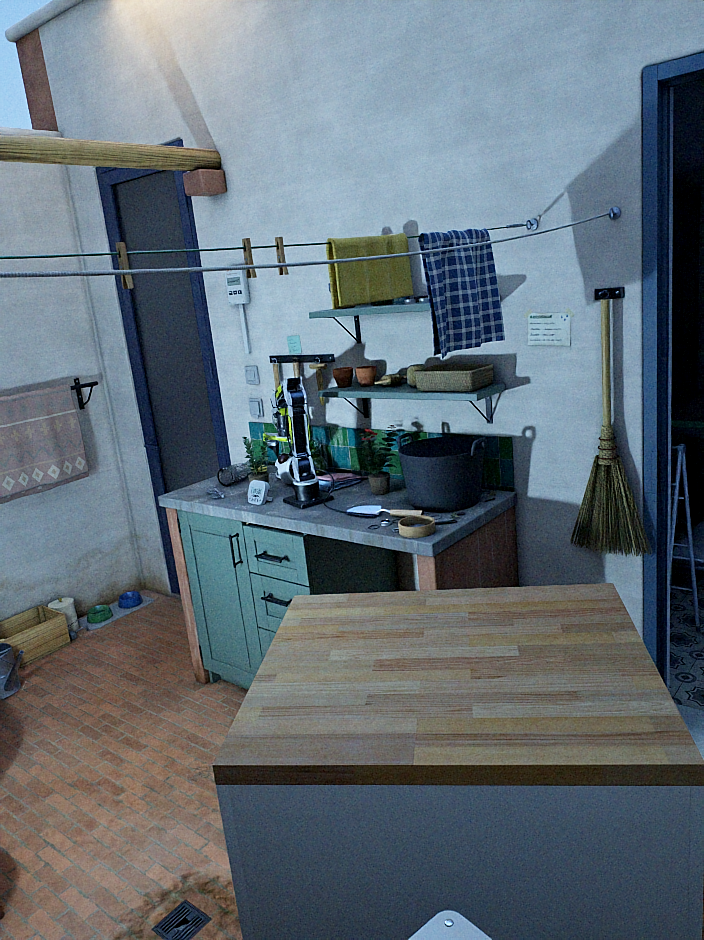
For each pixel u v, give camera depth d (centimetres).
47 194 374.1
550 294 233.2
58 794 260.6
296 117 278.1
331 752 118.8
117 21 326.5
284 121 282.2
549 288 232.9
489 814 114.2
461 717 124.4
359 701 132.3
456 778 113.3
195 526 298.6
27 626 382.8
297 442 272.1
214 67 297.5
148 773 266.9
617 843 112.5
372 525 239.9
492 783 112.7
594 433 236.0
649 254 211.5
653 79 199.3
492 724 121.6
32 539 382.7
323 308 294.2
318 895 122.9
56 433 370.2
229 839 122.3
